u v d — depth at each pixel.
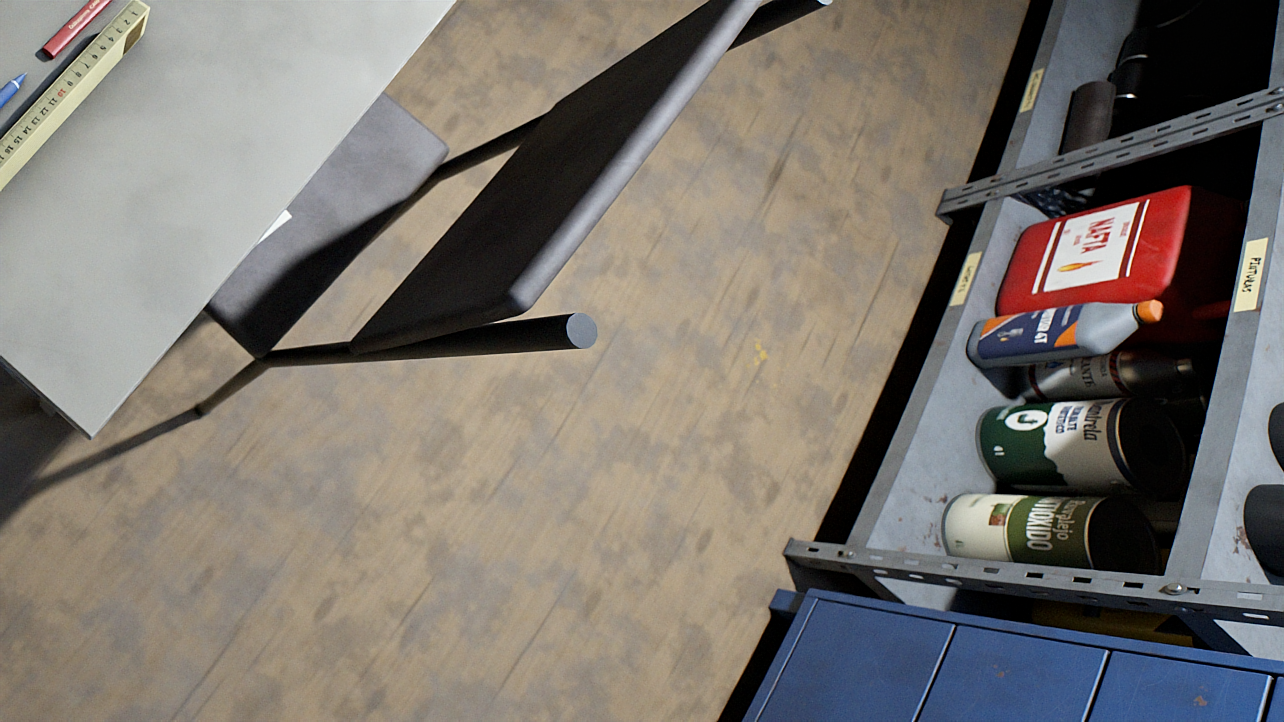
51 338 0.434
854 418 1.154
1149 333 0.900
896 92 1.340
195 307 0.440
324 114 0.477
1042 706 0.674
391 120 0.782
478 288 0.405
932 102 1.335
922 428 1.031
